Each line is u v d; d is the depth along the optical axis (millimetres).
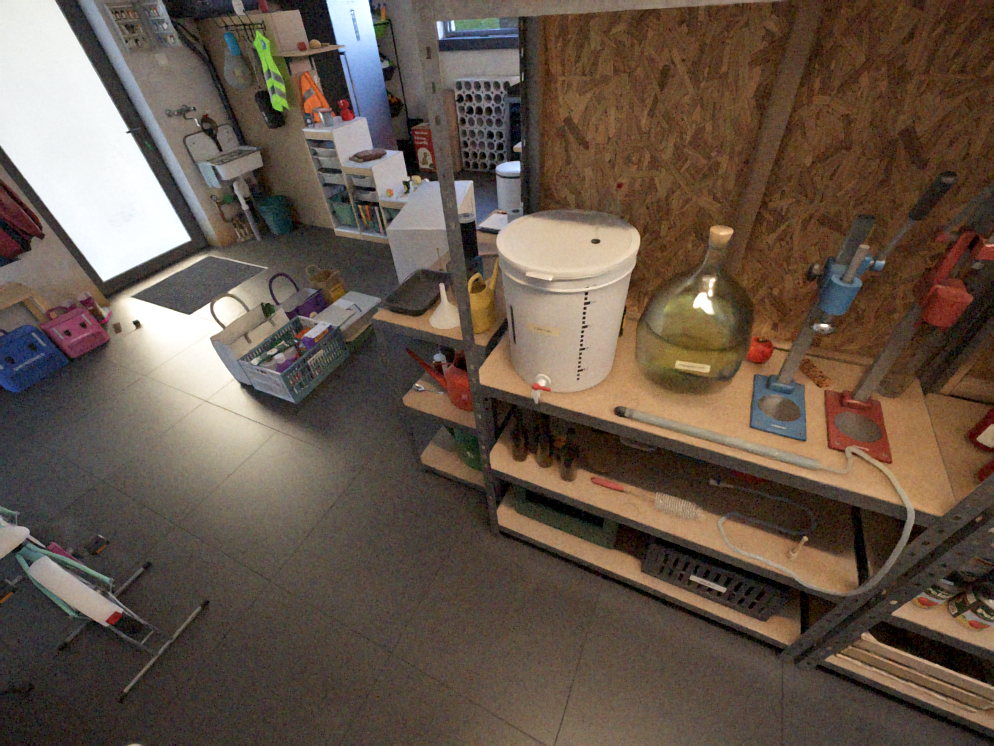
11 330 3056
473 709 1403
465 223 1481
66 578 1400
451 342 1409
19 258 3004
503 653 1514
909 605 1094
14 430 2528
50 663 1593
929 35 795
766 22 876
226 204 4177
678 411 1098
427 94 770
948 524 852
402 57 5185
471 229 1501
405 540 1851
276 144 4015
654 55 987
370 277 3586
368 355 2815
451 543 1826
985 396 1093
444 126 793
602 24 993
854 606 1120
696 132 1043
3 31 2828
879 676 1296
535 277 919
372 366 2729
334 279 3058
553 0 609
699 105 1008
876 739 1282
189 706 1464
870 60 846
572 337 1037
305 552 1843
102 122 3376
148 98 3432
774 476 970
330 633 1601
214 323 3233
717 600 1459
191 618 1661
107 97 3366
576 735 1337
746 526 1275
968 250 778
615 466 1460
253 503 2042
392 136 5097
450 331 1422
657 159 1116
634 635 1526
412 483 2062
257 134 4040
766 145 969
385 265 3725
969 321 984
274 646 1582
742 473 1390
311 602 1688
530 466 1486
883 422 1015
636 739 1320
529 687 1436
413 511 1951
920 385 1106
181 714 1449
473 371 1201
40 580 1392
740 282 1217
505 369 1263
